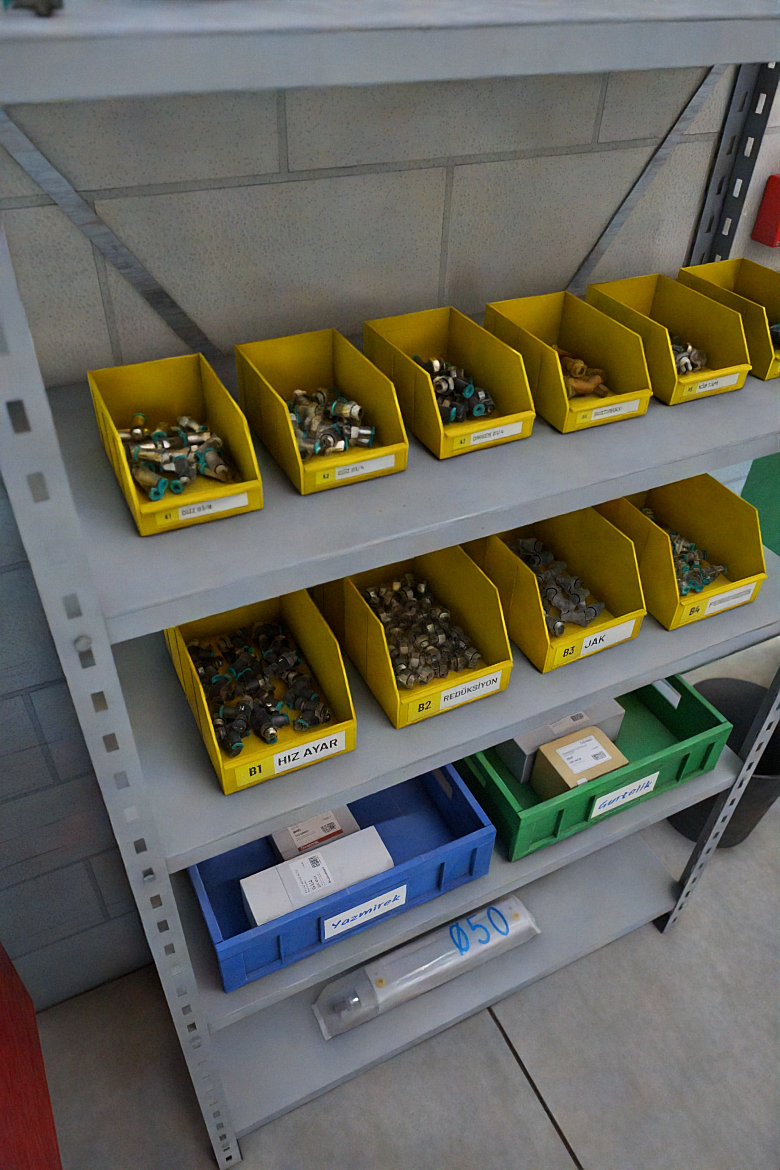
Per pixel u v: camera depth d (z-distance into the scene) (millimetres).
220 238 881
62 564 571
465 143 942
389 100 876
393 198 942
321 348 846
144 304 886
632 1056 1543
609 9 551
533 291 1106
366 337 860
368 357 869
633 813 1331
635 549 1113
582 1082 1506
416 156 925
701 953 1697
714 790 1388
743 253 1238
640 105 1014
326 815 1252
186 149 816
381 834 1276
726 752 1432
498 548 1036
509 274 1073
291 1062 1405
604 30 525
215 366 933
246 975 1094
